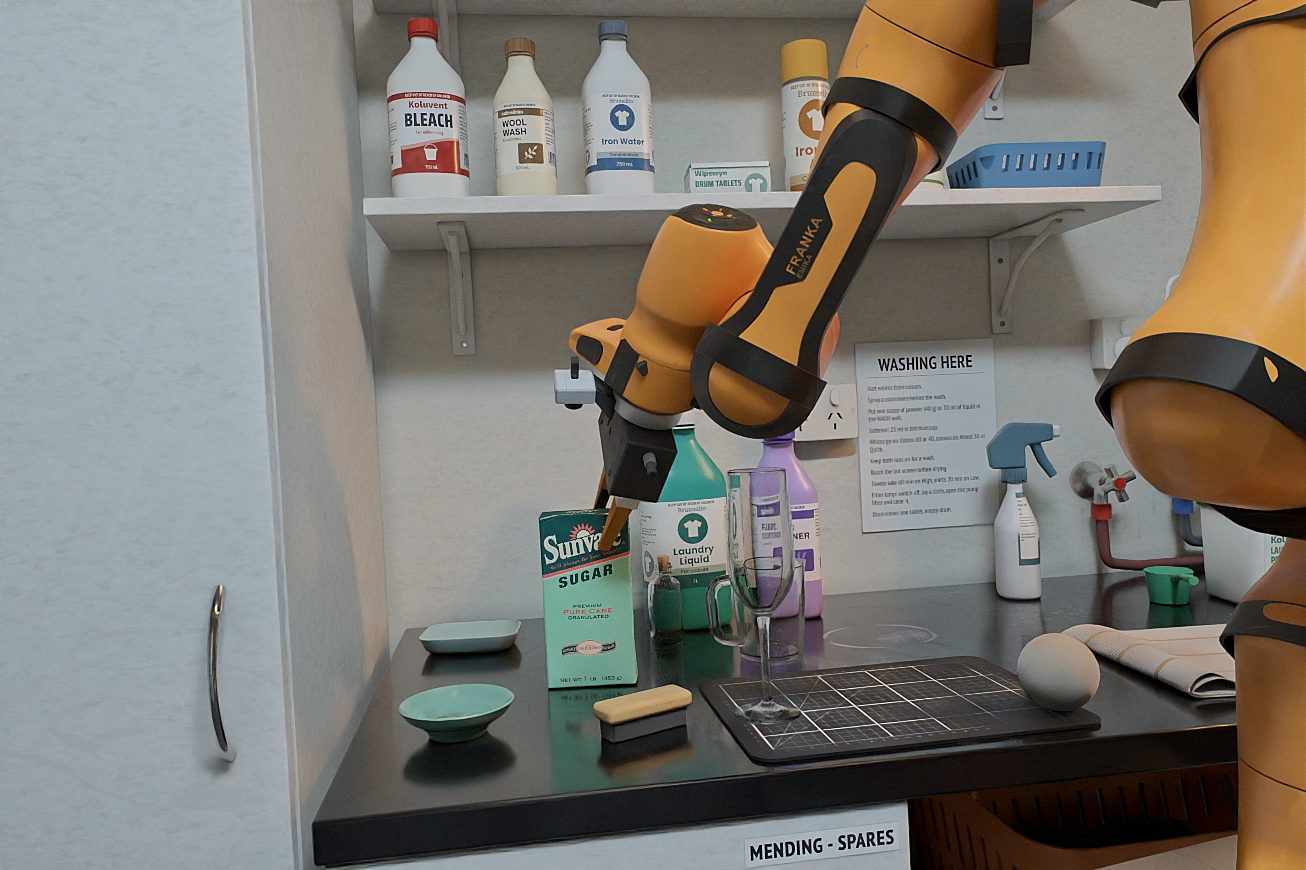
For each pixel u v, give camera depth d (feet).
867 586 4.464
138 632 2.236
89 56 2.193
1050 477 4.171
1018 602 4.073
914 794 2.391
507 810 2.242
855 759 2.395
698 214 2.536
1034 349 4.562
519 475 4.214
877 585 4.471
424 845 2.215
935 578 4.513
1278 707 1.553
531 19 4.178
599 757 2.494
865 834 2.390
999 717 2.621
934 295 4.481
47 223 2.188
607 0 4.056
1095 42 4.573
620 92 3.742
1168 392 1.434
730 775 2.332
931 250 4.474
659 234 2.605
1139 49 4.608
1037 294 4.558
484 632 3.860
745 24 4.319
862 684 2.981
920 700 2.798
